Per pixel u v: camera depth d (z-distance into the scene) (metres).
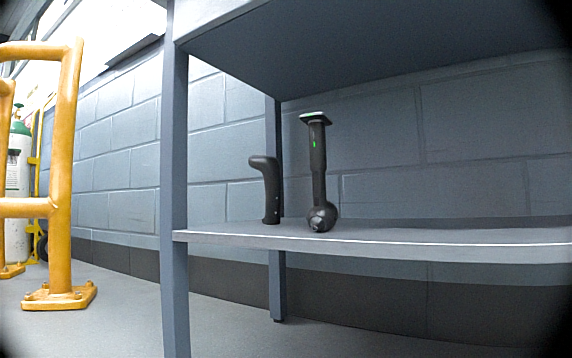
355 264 0.785
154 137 1.336
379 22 0.493
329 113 0.855
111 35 1.664
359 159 0.798
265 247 0.414
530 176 0.575
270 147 0.877
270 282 0.847
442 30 0.509
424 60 0.634
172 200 0.536
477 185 0.636
